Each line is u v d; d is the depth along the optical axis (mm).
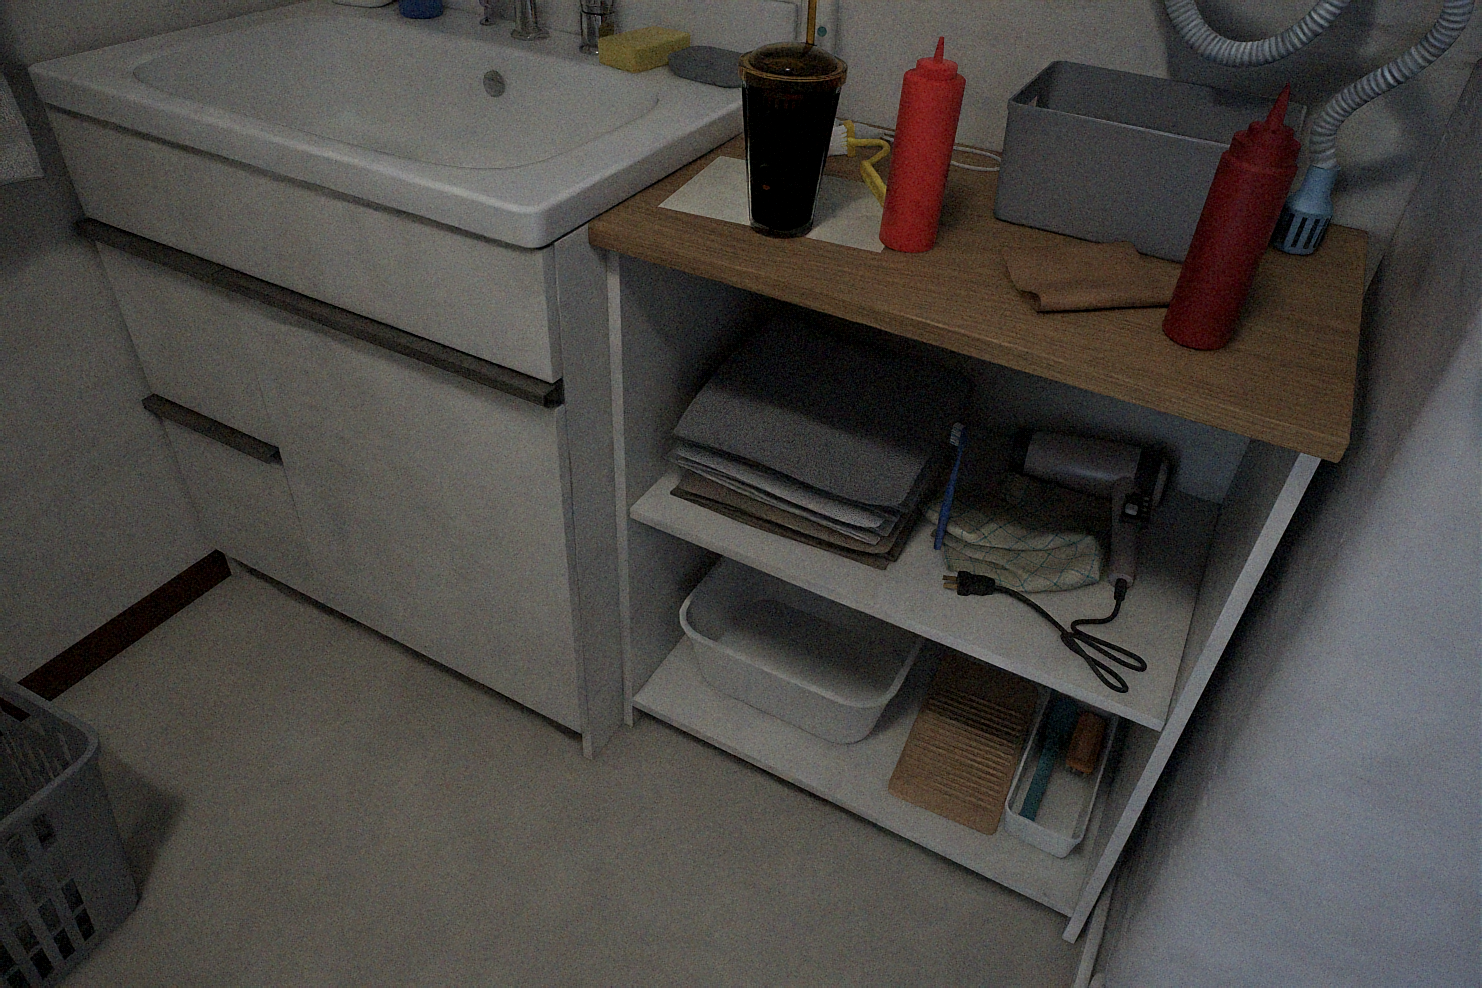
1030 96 1029
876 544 1144
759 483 1167
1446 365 603
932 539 1210
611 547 1262
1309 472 792
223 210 1135
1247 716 808
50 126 1221
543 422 1060
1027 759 1352
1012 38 1136
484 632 1354
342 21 1391
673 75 1250
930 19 1168
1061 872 1259
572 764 1431
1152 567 1188
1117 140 931
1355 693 697
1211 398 776
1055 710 1421
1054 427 1351
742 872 1310
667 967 1207
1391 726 696
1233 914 866
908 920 1268
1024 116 959
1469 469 587
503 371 1042
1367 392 813
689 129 1096
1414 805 720
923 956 1232
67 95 1146
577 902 1267
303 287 1139
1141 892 1013
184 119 1066
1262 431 765
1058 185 981
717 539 1191
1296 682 736
